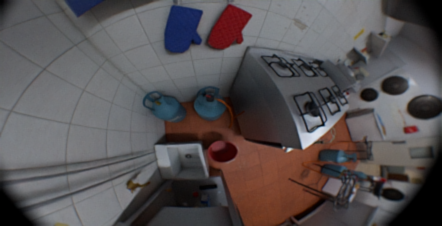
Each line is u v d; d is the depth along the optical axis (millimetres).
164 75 630
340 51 355
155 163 530
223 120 1101
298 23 242
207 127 1052
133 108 565
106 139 246
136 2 113
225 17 247
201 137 982
